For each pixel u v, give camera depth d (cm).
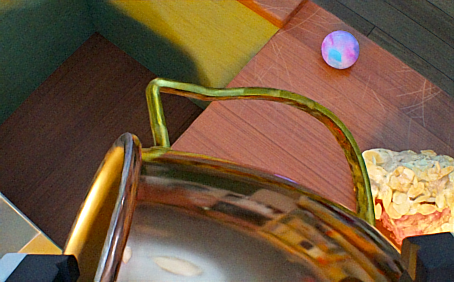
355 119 50.6
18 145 83.5
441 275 9.1
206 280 9.5
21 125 84.8
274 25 55.3
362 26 165.3
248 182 11.6
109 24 85.5
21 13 72.9
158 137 13.3
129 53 89.5
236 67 68.1
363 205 15.3
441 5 169.9
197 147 49.3
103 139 84.1
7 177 81.4
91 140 84.0
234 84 51.8
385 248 12.3
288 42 53.7
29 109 85.9
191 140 49.5
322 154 49.2
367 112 50.9
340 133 15.2
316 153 49.3
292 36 54.0
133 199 9.9
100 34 91.6
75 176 81.7
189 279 9.4
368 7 168.2
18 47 77.0
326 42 50.5
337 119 15.0
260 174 12.3
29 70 82.9
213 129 50.0
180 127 85.1
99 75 88.5
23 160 82.5
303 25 54.6
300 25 54.6
